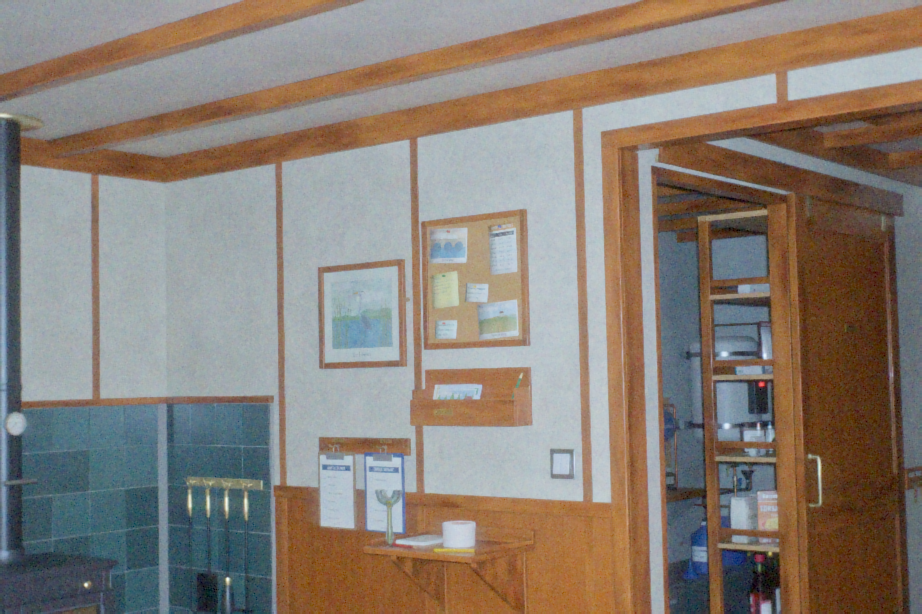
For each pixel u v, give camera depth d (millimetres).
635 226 3582
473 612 3819
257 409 4419
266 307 4436
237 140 4490
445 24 3071
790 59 3200
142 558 4627
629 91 3498
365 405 4124
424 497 3940
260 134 4390
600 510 3532
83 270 4521
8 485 3909
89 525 4463
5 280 3991
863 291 4749
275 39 3173
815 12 3037
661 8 2870
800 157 4459
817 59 3155
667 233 7690
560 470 3613
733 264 7933
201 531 4591
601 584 3536
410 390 4003
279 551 4362
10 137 4025
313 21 3021
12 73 3423
